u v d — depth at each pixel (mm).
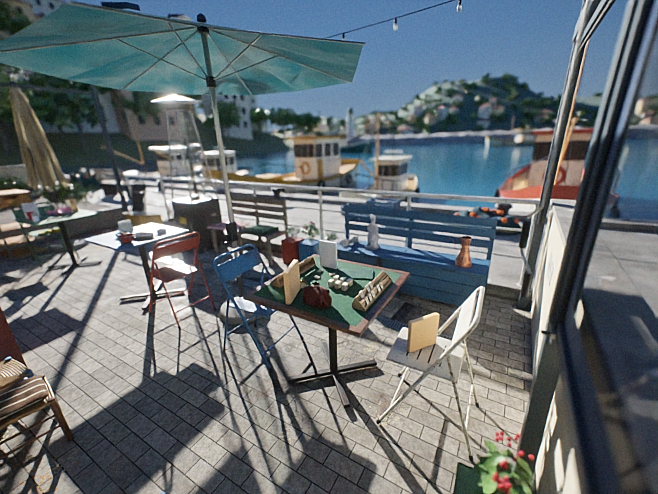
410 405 1970
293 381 2162
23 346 2701
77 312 3210
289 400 2036
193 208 4526
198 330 2825
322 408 1968
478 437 1755
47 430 1901
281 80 3070
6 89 6474
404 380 2170
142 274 4079
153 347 2615
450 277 2941
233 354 2491
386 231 3547
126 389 2182
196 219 4596
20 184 7788
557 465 1206
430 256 3208
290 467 1627
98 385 2230
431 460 1639
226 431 1839
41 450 1780
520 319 2832
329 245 2187
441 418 1875
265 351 2297
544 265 2554
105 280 3938
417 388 2099
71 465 1689
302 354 2462
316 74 2875
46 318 3122
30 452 1772
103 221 6286
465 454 1666
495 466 1060
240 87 3367
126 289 3674
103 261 4580
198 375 2283
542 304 2286
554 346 1166
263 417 1920
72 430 1892
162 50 2470
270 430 1834
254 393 2102
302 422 1877
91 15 1397
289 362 2380
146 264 3336
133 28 1841
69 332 2873
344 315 1641
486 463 1085
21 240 4843
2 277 4142
